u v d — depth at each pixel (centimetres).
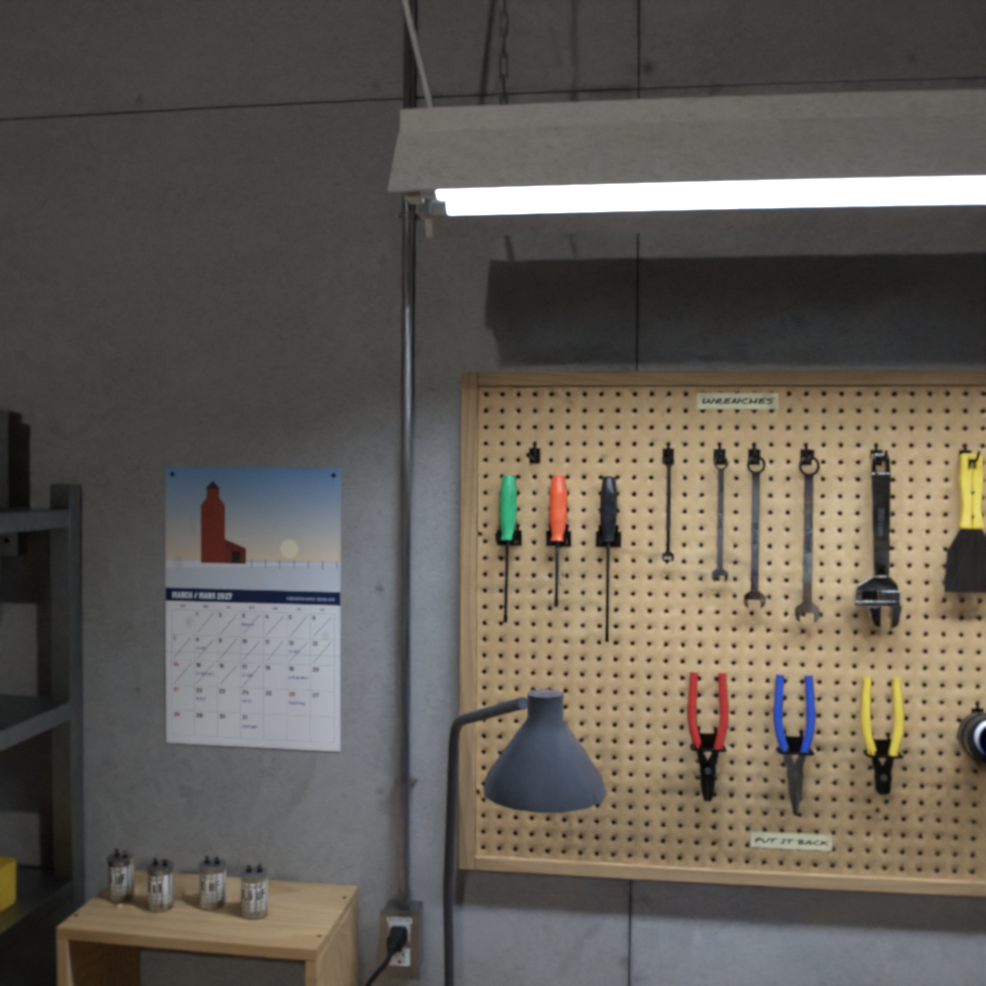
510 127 106.6
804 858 147.0
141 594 162.7
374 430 156.9
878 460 142.2
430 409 155.7
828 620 145.8
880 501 141.4
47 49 163.2
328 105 156.8
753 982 150.8
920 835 147.1
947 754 143.9
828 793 146.3
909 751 144.7
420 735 157.0
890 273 146.0
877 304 146.4
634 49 150.4
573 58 151.7
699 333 149.9
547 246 152.7
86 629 164.2
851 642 145.5
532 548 151.4
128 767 163.7
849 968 148.9
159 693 162.7
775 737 147.2
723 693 146.4
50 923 166.3
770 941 150.4
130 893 151.7
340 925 148.7
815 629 146.1
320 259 157.5
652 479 149.1
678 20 149.4
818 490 145.6
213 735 161.4
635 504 149.2
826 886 146.0
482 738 153.1
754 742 147.6
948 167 96.5
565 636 151.1
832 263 147.1
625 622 149.8
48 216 163.6
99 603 163.8
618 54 150.7
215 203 159.7
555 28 151.9
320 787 159.3
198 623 161.3
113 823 164.3
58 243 163.4
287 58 157.7
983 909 146.1
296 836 160.1
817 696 146.3
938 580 143.6
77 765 162.7
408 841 155.7
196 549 161.1
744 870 148.0
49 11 163.0
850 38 146.1
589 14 151.2
